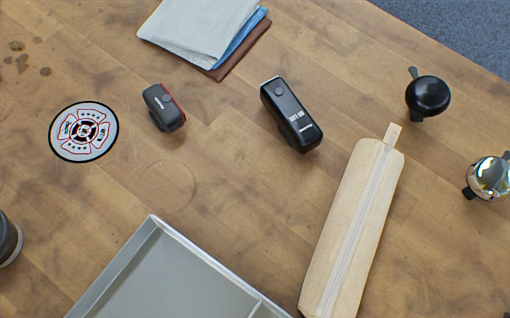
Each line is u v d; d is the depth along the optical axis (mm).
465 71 568
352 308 403
